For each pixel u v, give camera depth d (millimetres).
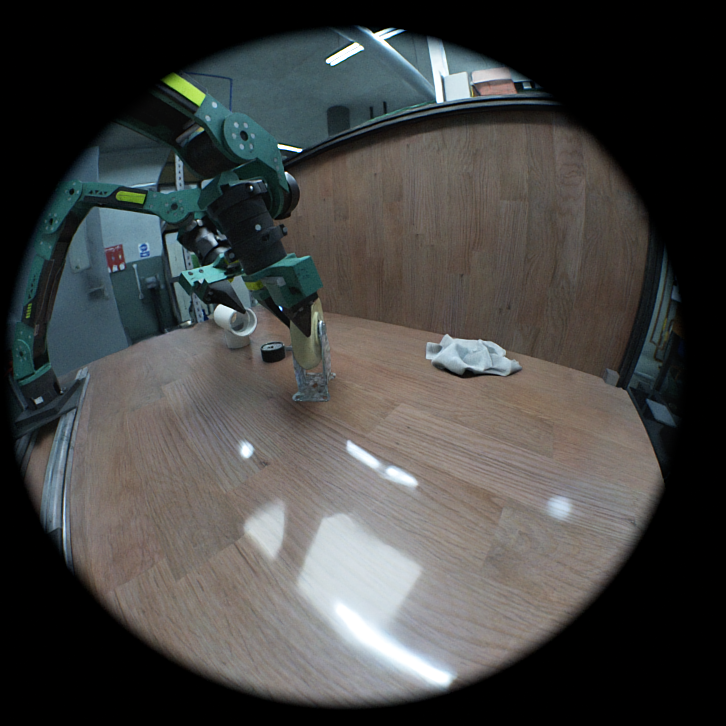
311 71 1668
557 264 371
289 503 214
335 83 1965
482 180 398
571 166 258
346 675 79
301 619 117
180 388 422
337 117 2657
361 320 770
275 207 250
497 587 121
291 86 1946
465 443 272
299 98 2267
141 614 91
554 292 397
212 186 181
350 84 1997
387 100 2382
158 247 3283
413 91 2079
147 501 195
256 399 383
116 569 118
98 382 458
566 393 339
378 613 120
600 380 363
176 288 3085
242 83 1676
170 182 1363
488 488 209
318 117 2891
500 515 179
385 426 314
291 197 259
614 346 333
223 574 143
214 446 284
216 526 184
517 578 122
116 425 309
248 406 366
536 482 202
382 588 138
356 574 150
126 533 155
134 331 3405
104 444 265
